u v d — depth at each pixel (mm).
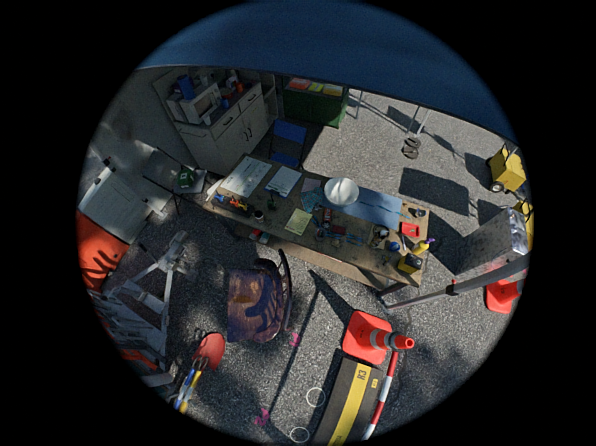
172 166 2411
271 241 2096
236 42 358
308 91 2952
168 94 1899
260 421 1473
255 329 1483
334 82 366
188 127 2095
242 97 2293
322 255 2020
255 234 2062
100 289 1963
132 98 1607
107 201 1915
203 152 2418
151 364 1304
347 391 1499
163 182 2359
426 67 284
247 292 1631
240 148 2646
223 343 1780
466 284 918
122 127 1636
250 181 1769
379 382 1552
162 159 2005
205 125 2030
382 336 1317
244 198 1683
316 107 3066
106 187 1864
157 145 2096
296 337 1831
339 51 317
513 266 646
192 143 2337
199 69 1967
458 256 2147
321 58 338
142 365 1315
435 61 270
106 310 1380
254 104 2571
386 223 1559
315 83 3042
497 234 1612
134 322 1374
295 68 369
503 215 1591
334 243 1461
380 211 1613
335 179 1659
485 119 303
